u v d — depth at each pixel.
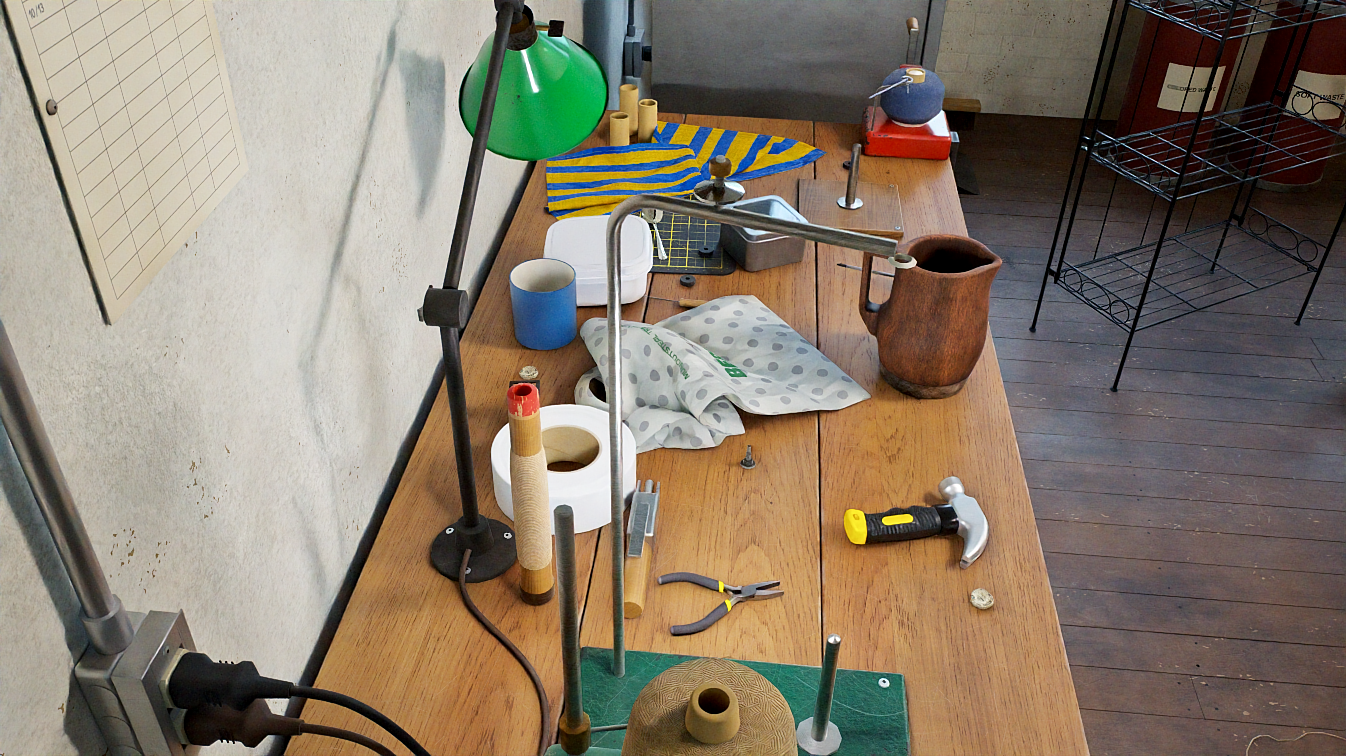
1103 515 2.472
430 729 0.992
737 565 1.157
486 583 1.132
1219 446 2.669
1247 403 2.804
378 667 1.045
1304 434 2.709
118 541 0.724
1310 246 3.447
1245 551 2.389
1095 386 2.852
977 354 1.357
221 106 0.813
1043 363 2.929
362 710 0.711
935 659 1.063
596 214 1.742
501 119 1.238
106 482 0.706
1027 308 3.139
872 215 1.745
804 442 1.316
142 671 0.679
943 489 1.227
